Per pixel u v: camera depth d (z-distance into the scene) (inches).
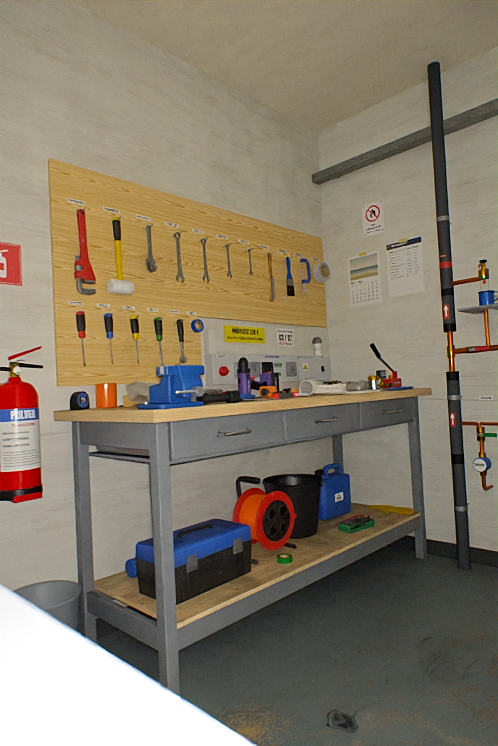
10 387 65.23
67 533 75.59
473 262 101.18
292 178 119.11
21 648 10.02
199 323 93.23
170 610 59.89
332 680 64.01
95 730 7.46
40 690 8.54
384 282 114.98
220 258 100.00
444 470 105.91
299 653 70.84
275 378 96.61
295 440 78.76
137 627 64.08
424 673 64.53
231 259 102.16
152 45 91.97
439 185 100.53
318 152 127.23
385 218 114.58
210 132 101.07
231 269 102.00
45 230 75.78
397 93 111.72
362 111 118.32
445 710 57.15
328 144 125.13
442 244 100.28
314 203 124.80
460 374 103.30
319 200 126.38
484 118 97.23
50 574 73.44
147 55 91.05
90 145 81.91
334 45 94.80
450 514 105.15
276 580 73.33
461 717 55.84
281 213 115.49
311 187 124.28
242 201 106.54
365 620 79.65
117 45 86.64
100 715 7.80
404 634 74.66
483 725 54.39
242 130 107.76
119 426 66.38
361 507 112.27
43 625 10.98
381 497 116.29
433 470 107.57
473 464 96.16
